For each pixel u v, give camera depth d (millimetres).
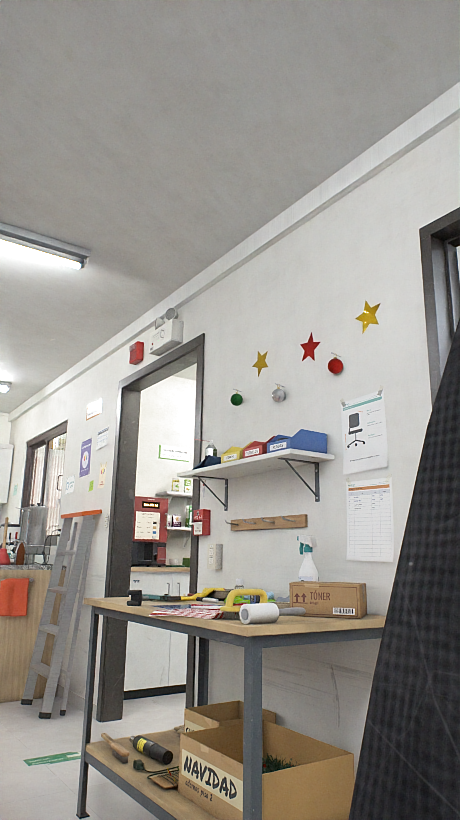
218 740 1969
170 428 5081
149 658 4218
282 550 2405
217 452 2936
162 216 2773
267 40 1823
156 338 3573
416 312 2014
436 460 103
